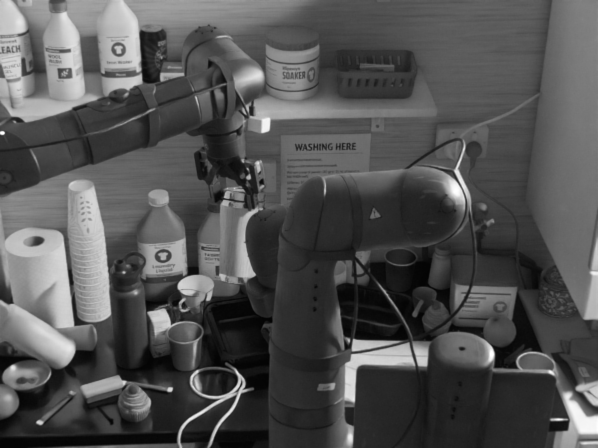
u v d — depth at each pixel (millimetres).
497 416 1395
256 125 1930
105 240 2605
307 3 2324
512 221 2636
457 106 2469
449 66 2417
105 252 2397
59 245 2298
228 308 2447
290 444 1475
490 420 1399
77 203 2301
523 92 2459
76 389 2244
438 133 2466
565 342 2420
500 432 1408
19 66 2175
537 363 2231
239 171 1919
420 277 2616
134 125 1624
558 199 2317
